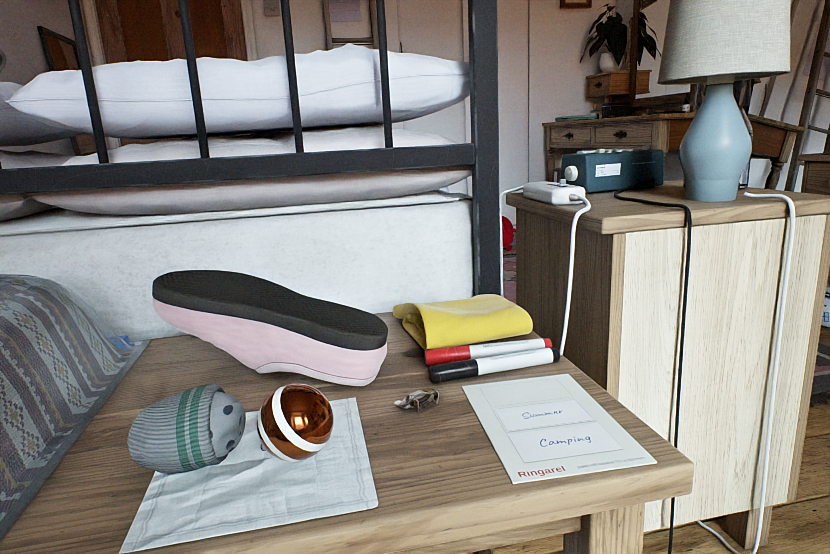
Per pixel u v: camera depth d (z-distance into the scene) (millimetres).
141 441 367
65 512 358
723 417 785
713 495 817
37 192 746
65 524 346
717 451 798
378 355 511
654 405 755
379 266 838
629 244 687
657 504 798
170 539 326
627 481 367
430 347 583
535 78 3541
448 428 436
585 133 3087
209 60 779
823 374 1462
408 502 350
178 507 355
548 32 3488
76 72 741
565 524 397
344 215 828
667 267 706
